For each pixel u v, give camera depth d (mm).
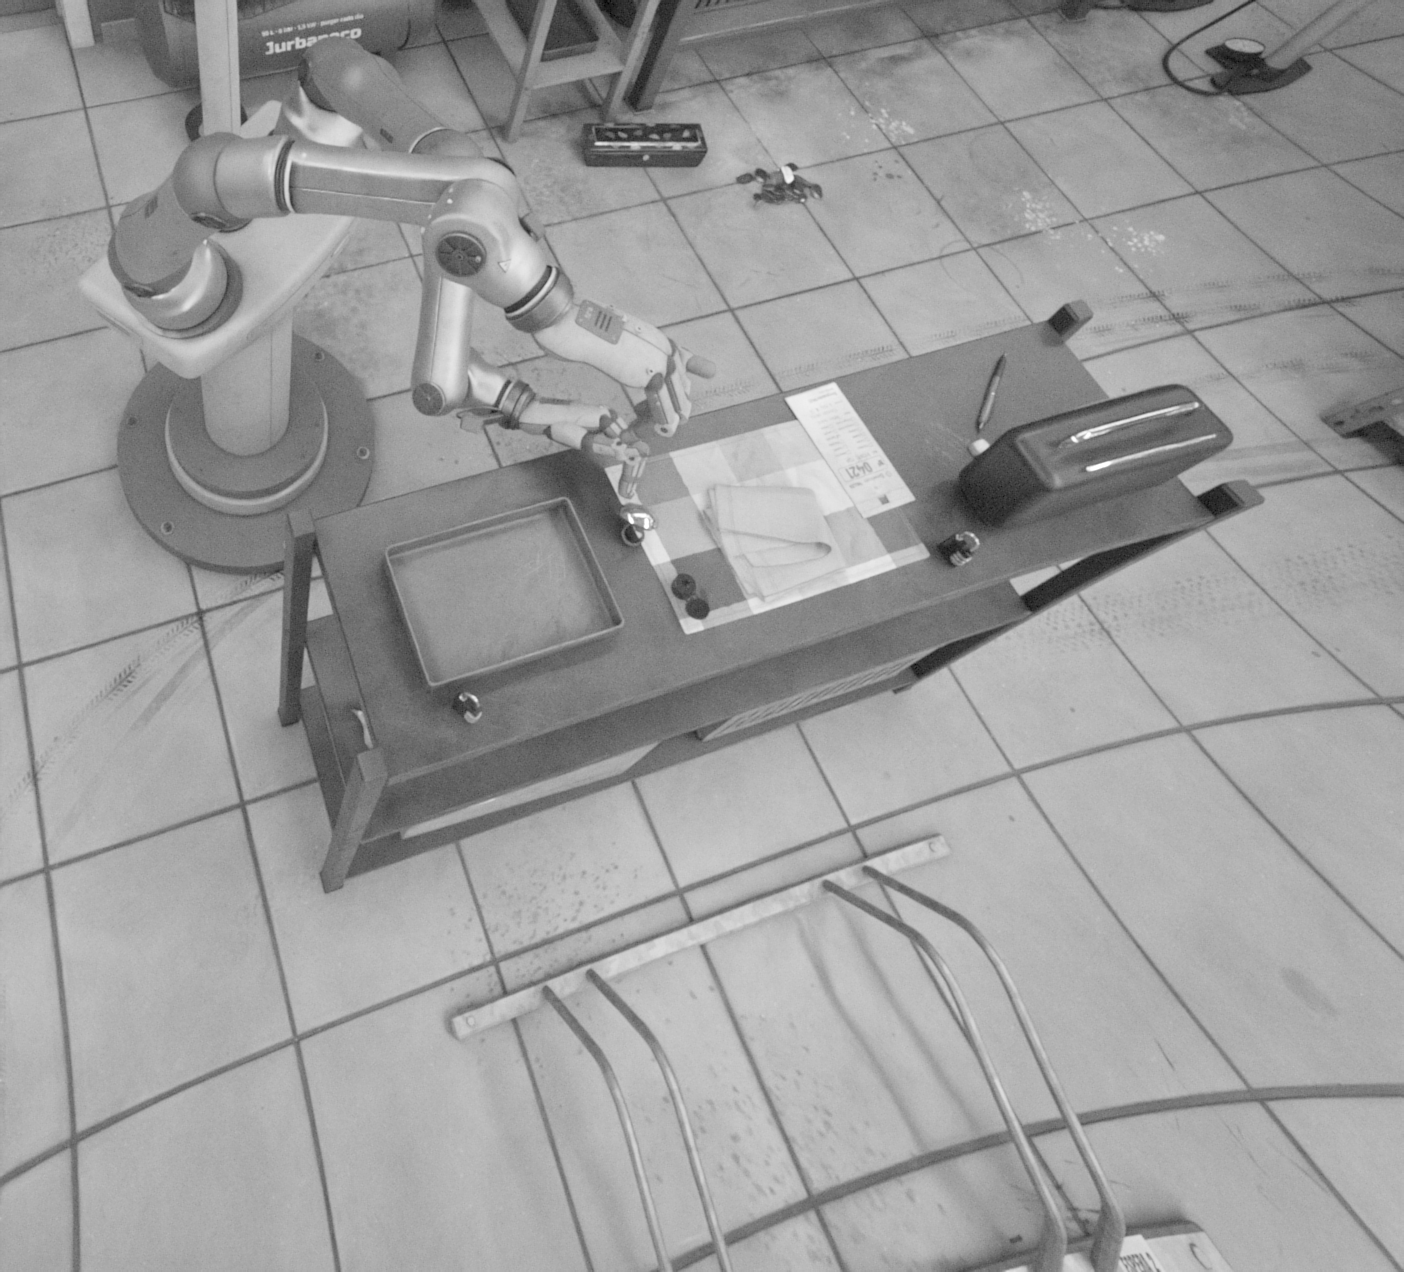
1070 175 2953
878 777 2047
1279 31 3320
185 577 2205
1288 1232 1812
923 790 2039
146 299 1480
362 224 2748
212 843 1933
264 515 2236
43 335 2518
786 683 1673
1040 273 2754
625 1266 1677
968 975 1889
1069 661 2192
